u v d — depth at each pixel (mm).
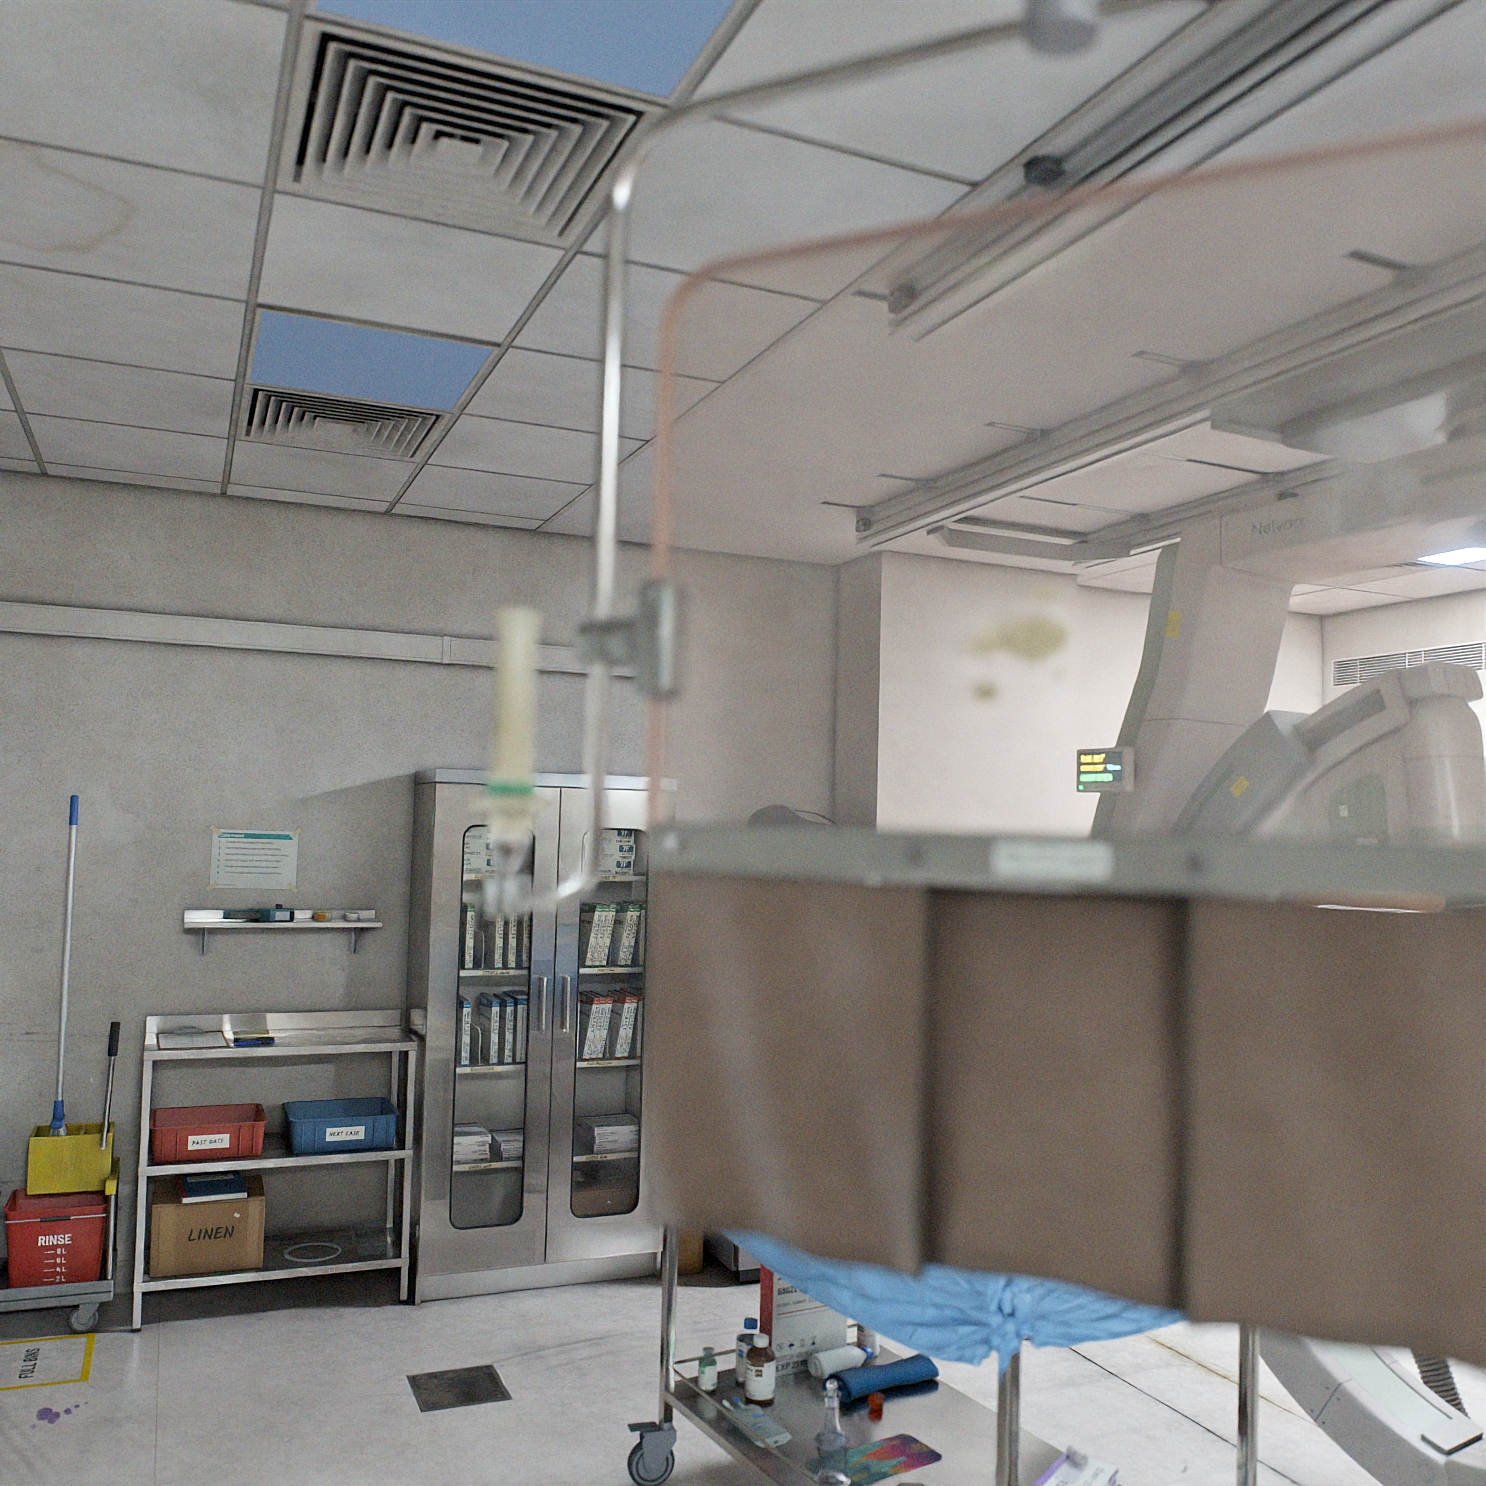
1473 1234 699
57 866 4531
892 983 856
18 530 4529
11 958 4459
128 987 4604
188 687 4732
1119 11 841
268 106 2141
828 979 882
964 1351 2295
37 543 4552
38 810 4515
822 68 933
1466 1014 709
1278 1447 3607
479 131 2234
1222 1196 762
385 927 4974
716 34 1908
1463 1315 700
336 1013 4867
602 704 983
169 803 4688
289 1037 4614
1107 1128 805
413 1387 3863
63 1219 4144
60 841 4538
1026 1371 4103
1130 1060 806
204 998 4704
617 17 1876
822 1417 3181
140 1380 3840
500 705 1013
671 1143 923
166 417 3866
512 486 4585
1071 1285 811
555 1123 4733
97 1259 4209
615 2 1841
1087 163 2206
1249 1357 2577
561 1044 4756
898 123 2153
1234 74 1897
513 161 2311
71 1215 4172
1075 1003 820
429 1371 3984
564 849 4795
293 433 3997
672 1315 3351
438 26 1906
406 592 5066
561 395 3589
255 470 4451
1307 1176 736
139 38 1952
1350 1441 3001
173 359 3365
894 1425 3146
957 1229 839
